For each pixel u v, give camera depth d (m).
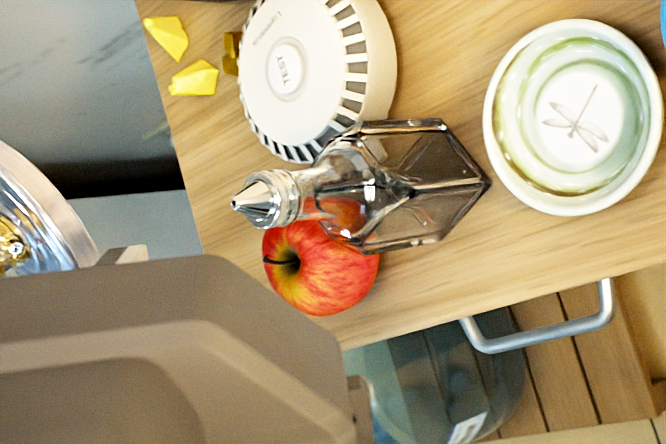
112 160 1.532
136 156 1.549
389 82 0.539
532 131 0.481
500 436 1.473
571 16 0.469
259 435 0.103
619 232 0.463
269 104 0.570
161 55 0.712
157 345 0.099
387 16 0.552
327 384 0.109
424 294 0.555
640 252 0.457
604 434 1.445
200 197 0.697
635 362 1.294
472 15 0.510
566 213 0.456
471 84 0.515
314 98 0.543
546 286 0.495
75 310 0.107
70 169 1.516
